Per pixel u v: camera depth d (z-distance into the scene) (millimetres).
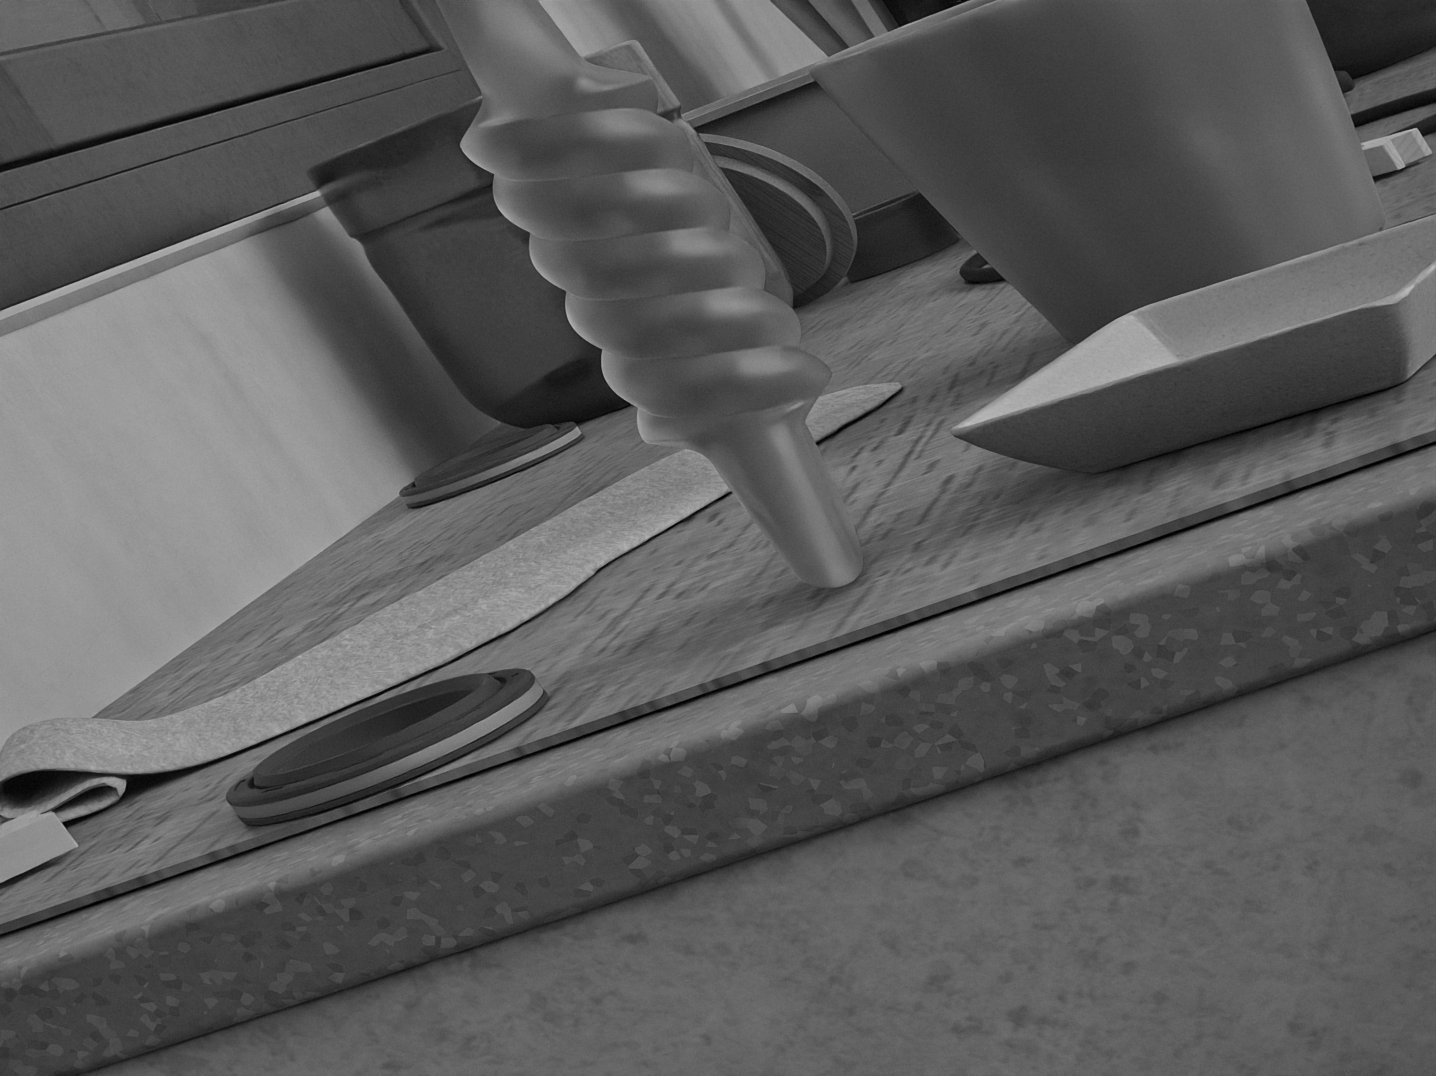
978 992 532
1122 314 759
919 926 530
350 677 702
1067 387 626
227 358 1027
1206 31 730
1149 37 725
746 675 550
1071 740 513
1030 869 525
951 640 519
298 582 951
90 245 983
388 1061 553
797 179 1150
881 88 745
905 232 1202
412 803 561
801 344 1063
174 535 928
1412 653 504
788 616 583
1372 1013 523
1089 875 523
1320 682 508
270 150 1159
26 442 879
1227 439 585
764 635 573
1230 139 737
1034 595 529
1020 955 529
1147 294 752
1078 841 522
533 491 944
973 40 726
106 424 927
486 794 544
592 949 541
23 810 669
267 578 967
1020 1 720
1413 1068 525
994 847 524
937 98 738
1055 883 525
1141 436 588
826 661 542
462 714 578
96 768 670
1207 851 519
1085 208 743
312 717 676
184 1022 552
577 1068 548
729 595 630
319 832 568
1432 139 937
